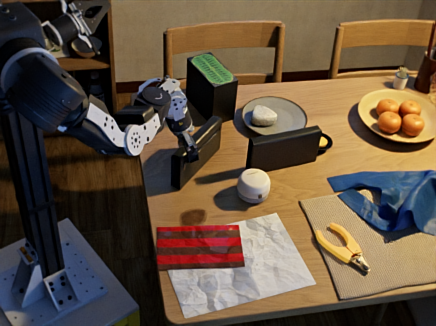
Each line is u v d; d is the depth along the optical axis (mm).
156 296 2172
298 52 3047
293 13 2891
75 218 2406
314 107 1854
